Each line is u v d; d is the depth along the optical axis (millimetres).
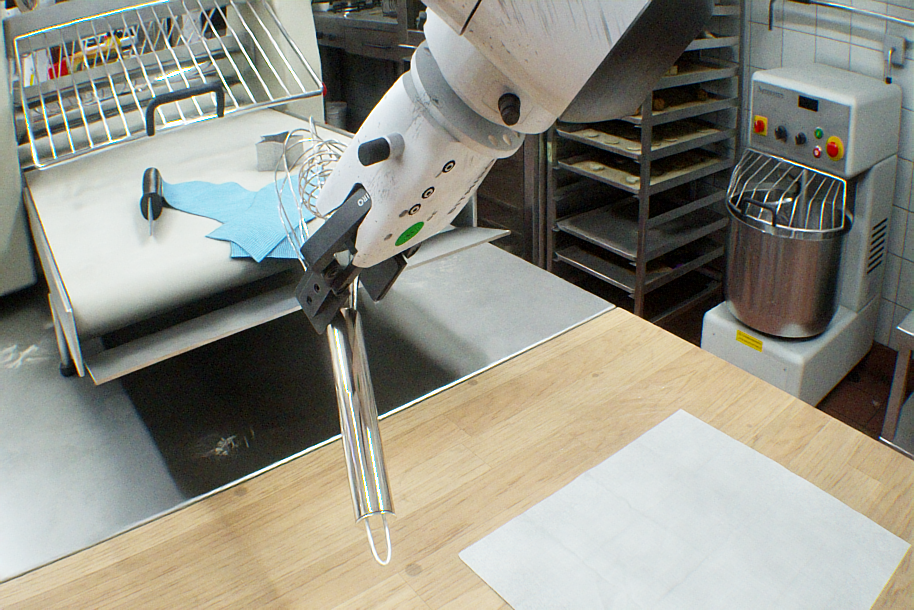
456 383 756
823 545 512
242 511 592
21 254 950
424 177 400
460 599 508
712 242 2898
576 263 2741
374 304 911
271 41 1076
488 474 628
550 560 533
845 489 566
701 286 3128
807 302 1996
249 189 839
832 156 1938
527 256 2857
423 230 461
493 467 635
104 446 668
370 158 376
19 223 937
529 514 579
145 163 983
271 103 983
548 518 573
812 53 2421
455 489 613
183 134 1114
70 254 701
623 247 2622
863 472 581
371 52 3784
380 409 718
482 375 763
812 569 492
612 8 236
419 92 394
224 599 507
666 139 2586
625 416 688
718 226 2760
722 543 531
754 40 2621
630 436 661
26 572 517
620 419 685
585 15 239
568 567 527
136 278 642
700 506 569
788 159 2109
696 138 2531
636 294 2514
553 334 831
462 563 539
